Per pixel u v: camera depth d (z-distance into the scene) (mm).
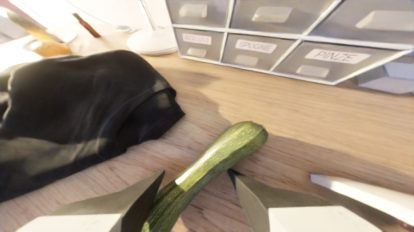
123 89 152
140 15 293
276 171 102
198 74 190
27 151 101
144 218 61
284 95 152
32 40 317
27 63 125
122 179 106
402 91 137
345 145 111
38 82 122
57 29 374
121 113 126
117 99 140
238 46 149
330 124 124
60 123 128
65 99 135
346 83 157
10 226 92
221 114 141
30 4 414
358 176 96
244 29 130
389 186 91
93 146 106
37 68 125
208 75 186
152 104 134
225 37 144
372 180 94
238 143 86
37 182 93
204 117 140
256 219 54
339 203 87
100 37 310
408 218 54
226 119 136
